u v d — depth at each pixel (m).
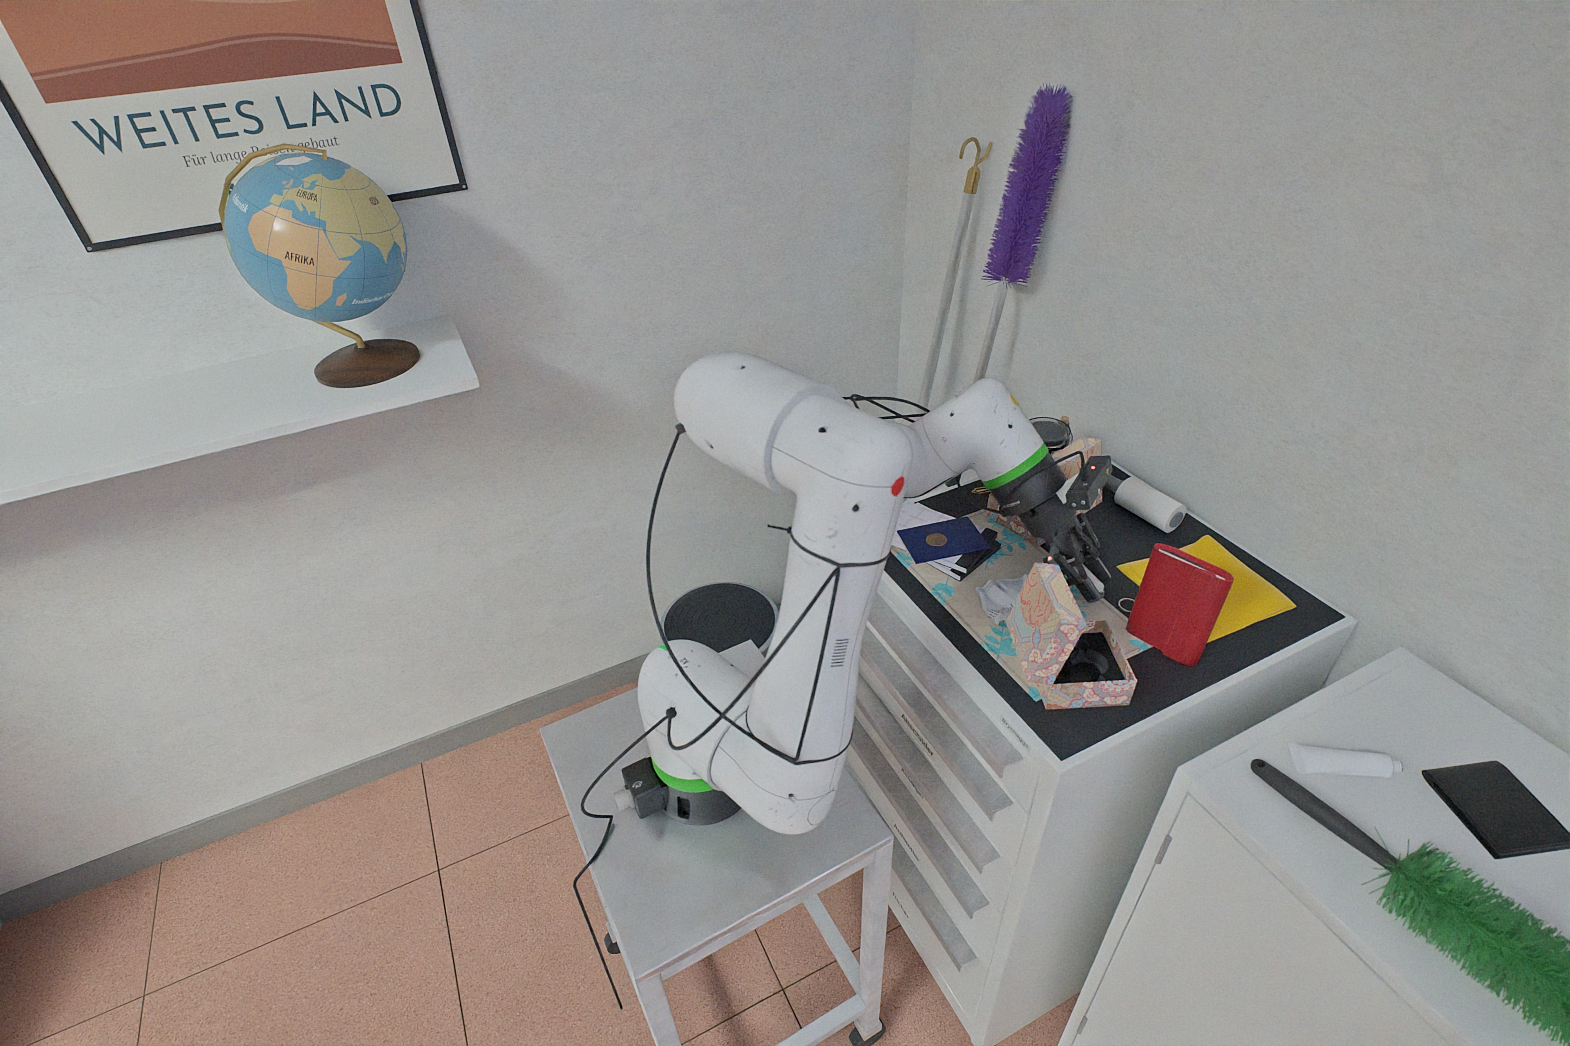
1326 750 0.970
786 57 1.576
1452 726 1.010
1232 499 1.312
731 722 0.853
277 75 1.250
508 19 1.345
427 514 1.764
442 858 1.909
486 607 1.965
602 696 2.277
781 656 0.867
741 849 1.106
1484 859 0.875
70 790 1.744
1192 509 1.392
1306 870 0.874
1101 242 1.394
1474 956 0.763
